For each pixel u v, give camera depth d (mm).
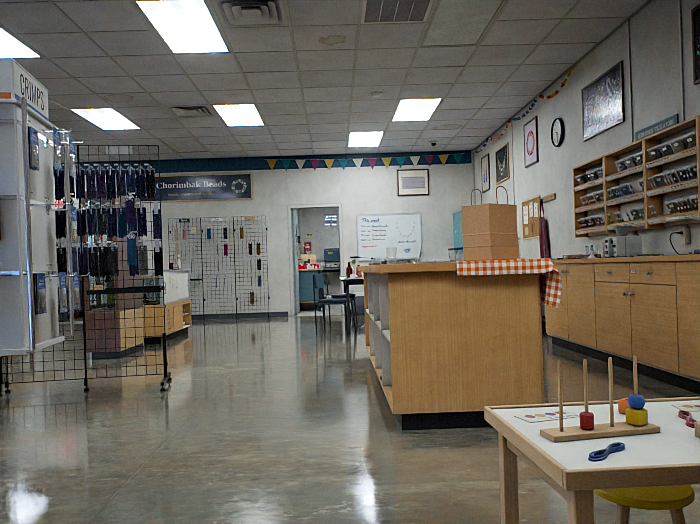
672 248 4889
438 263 3188
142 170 4825
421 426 3273
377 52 6104
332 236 16210
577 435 1303
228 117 8499
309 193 11483
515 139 8920
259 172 11468
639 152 5068
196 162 11450
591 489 1101
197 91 7203
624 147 5321
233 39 5636
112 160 11348
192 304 11456
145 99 7470
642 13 5230
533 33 5732
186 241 11451
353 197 11495
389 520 2119
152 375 5329
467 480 2485
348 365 5515
